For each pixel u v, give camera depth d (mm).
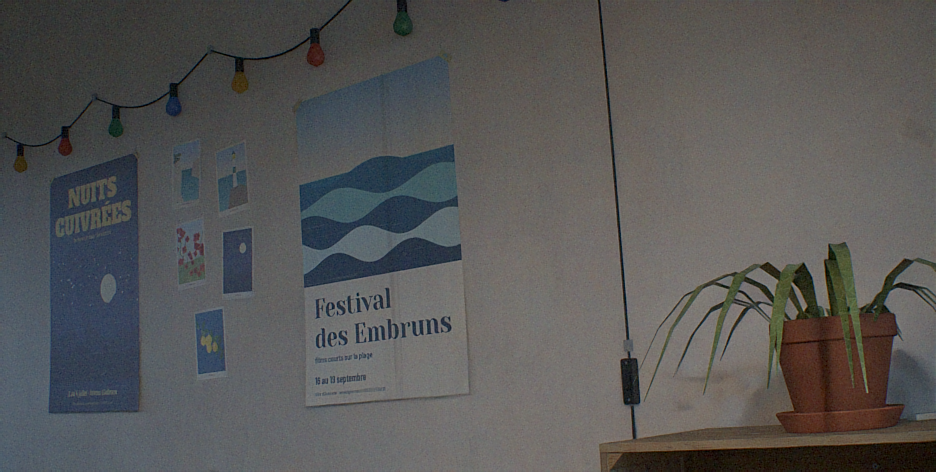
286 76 2220
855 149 1462
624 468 1365
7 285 2904
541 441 1761
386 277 2001
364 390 2010
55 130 2795
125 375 2505
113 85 2632
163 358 2422
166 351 2416
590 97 1746
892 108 1432
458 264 1895
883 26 1446
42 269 2788
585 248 1733
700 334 1594
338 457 2051
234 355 2264
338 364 2059
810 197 1500
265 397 2193
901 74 1427
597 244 1719
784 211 1523
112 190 2598
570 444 1725
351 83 2097
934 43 1400
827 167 1487
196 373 2342
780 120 1536
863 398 1218
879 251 1432
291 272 2168
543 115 1803
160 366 2427
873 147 1446
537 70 1816
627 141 1696
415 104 1985
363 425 2015
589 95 1747
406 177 1987
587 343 1718
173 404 2388
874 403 1224
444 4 1959
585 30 1760
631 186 1687
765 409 1521
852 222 1459
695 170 1618
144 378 2464
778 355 1079
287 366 2157
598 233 1719
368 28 2078
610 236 1705
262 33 2279
